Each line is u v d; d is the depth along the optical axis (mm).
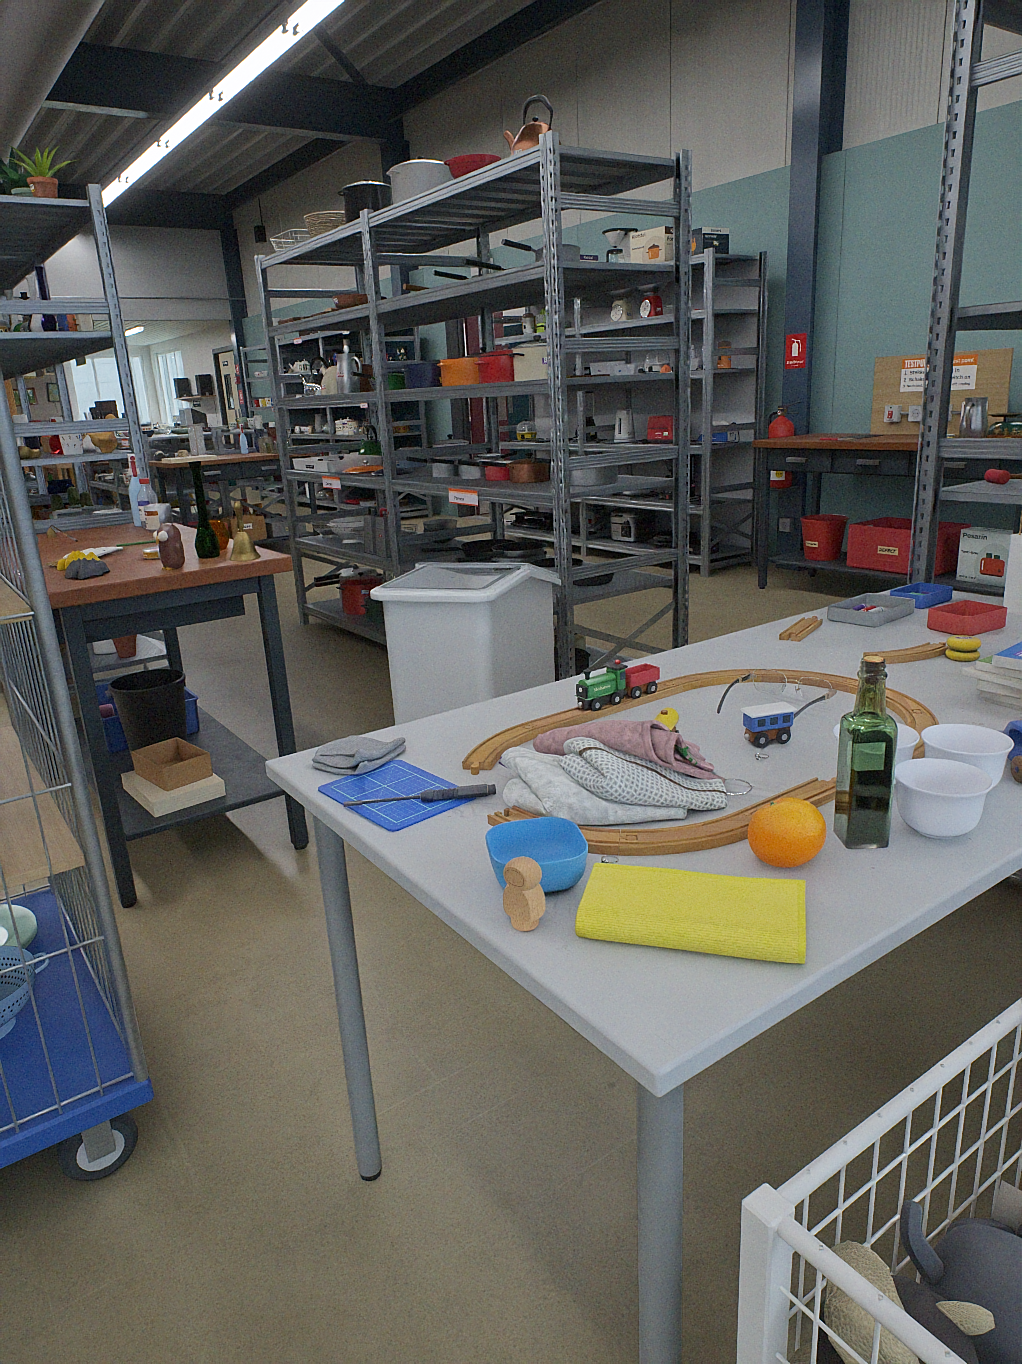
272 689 2472
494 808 1111
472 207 3639
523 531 7513
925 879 904
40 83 5566
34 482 5292
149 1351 1242
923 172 4923
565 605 3240
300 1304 1295
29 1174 1544
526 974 801
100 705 3201
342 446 5199
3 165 3498
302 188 11006
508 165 2945
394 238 4280
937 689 1435
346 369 4350
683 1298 1273
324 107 8506
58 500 3925
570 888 924
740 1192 1433
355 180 9950
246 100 8109
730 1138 1536
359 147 9735
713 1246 1347
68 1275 1359
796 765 1185
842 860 948
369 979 2013
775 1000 742
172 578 2200
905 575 4832
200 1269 1356
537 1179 1478
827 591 5363
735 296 5869
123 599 2191
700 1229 1375
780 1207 579
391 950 2114
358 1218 1426
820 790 1082
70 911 1917
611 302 6556
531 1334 1236
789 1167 1474
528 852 977
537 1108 1624
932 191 4906
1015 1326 627
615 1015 734
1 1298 1329
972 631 1701
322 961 2087
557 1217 1408
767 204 5750
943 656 1597
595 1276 1311
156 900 2388
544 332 6752
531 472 3556
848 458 4829
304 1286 1321
